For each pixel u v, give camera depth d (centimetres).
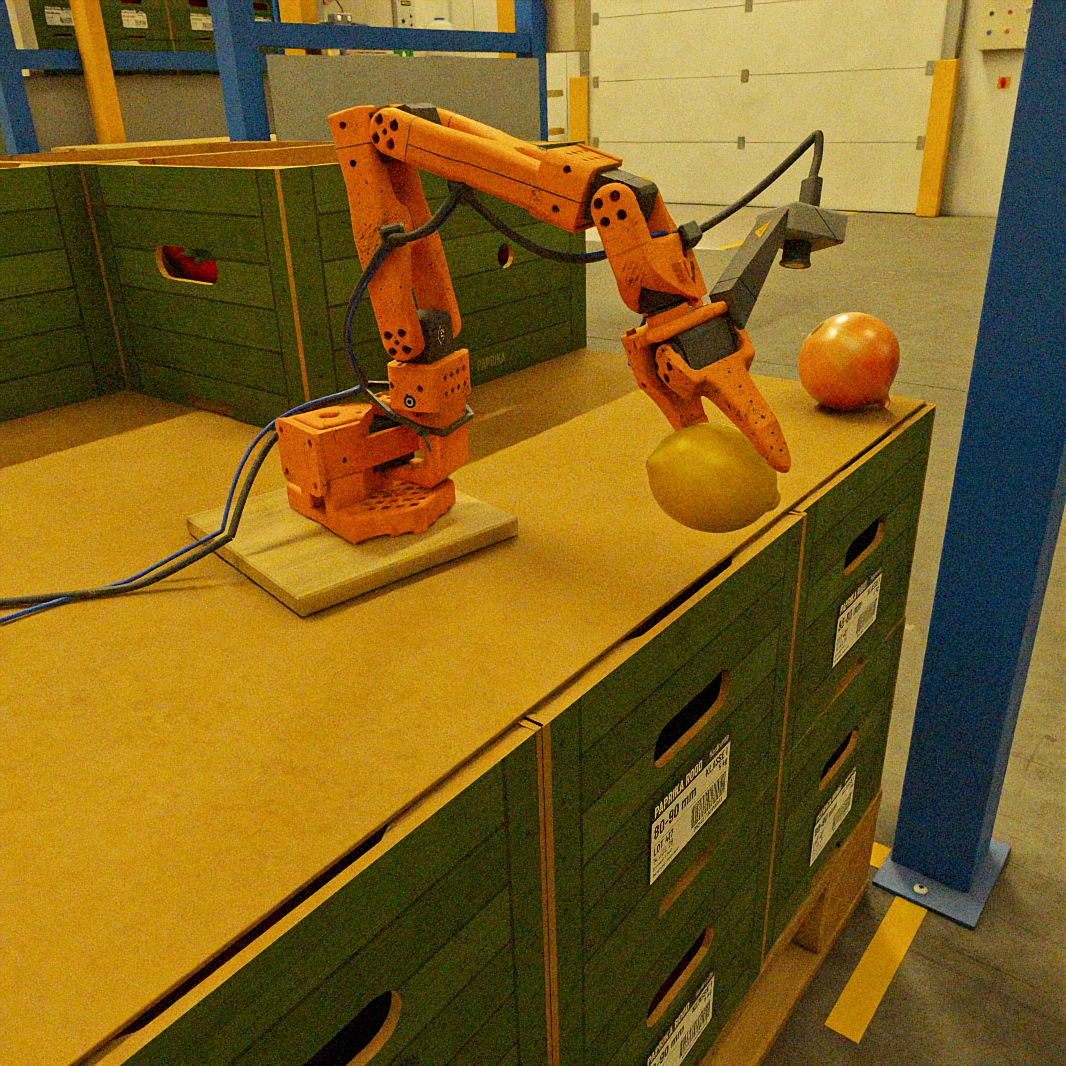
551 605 53.8
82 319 92.9
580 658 48.7
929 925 105.9
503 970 46.7
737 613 59.6
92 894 35.0
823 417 83.1
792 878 85.6
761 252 49.7
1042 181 80.3
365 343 82.7
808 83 698.3
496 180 50.6
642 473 72.1
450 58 298.1
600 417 85.0
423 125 50.8
